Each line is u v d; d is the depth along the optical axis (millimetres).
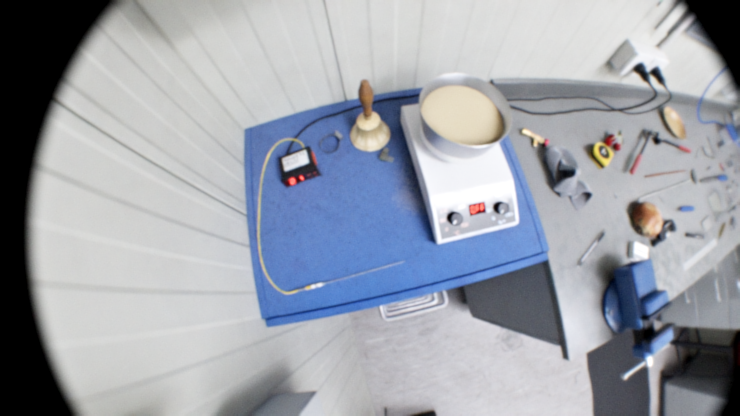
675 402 1028
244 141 520
